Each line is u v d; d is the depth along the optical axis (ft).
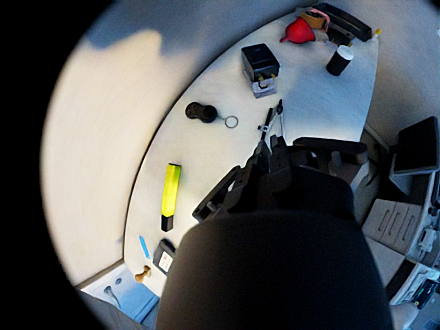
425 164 1.447
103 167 0.406
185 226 0.797
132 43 0.199
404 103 2.127
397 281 1.289
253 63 0.622
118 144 0.499
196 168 0.834
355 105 0.976
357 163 0.201
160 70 0.531
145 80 0.472
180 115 0.843
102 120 0.295
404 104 2.151
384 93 2.420
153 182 0.791
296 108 0.920
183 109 0.848
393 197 4.217
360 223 3.993
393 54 1.301
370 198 4.086
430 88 1.112
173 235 0.780
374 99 2.859
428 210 1.661
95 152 0.308
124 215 0.720
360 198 4.043
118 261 0.566
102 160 0.385
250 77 0.767
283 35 0.978
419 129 1.749
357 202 4.023
